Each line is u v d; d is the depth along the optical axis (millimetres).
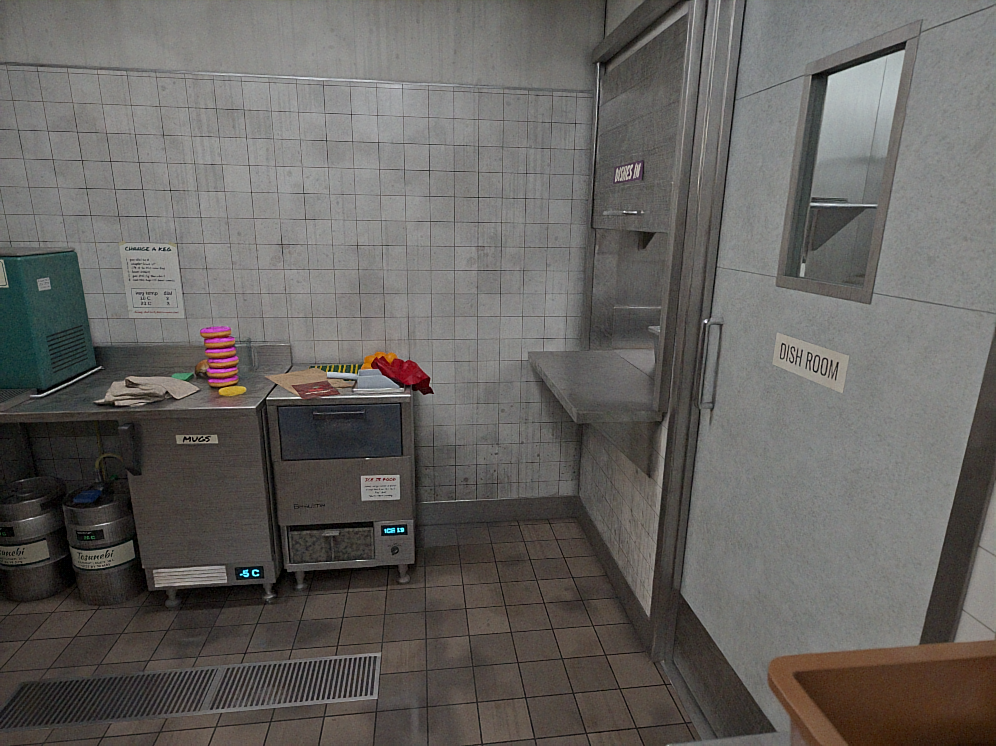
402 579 2374
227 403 1998
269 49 2225
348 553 2279
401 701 1798
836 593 1179
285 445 2119
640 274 2651
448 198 2451
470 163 2427
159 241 2345
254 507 2085
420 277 2521
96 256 2328
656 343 2382
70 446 2507
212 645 2016
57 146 2212
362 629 2107
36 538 2184
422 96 2337
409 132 2365
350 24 2240
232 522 2089
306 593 2302
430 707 1778
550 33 2342
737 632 1558
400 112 2341
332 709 1764
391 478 2210
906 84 984
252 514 2091
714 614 1681
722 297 1602
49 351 2081
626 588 2218
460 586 2363
